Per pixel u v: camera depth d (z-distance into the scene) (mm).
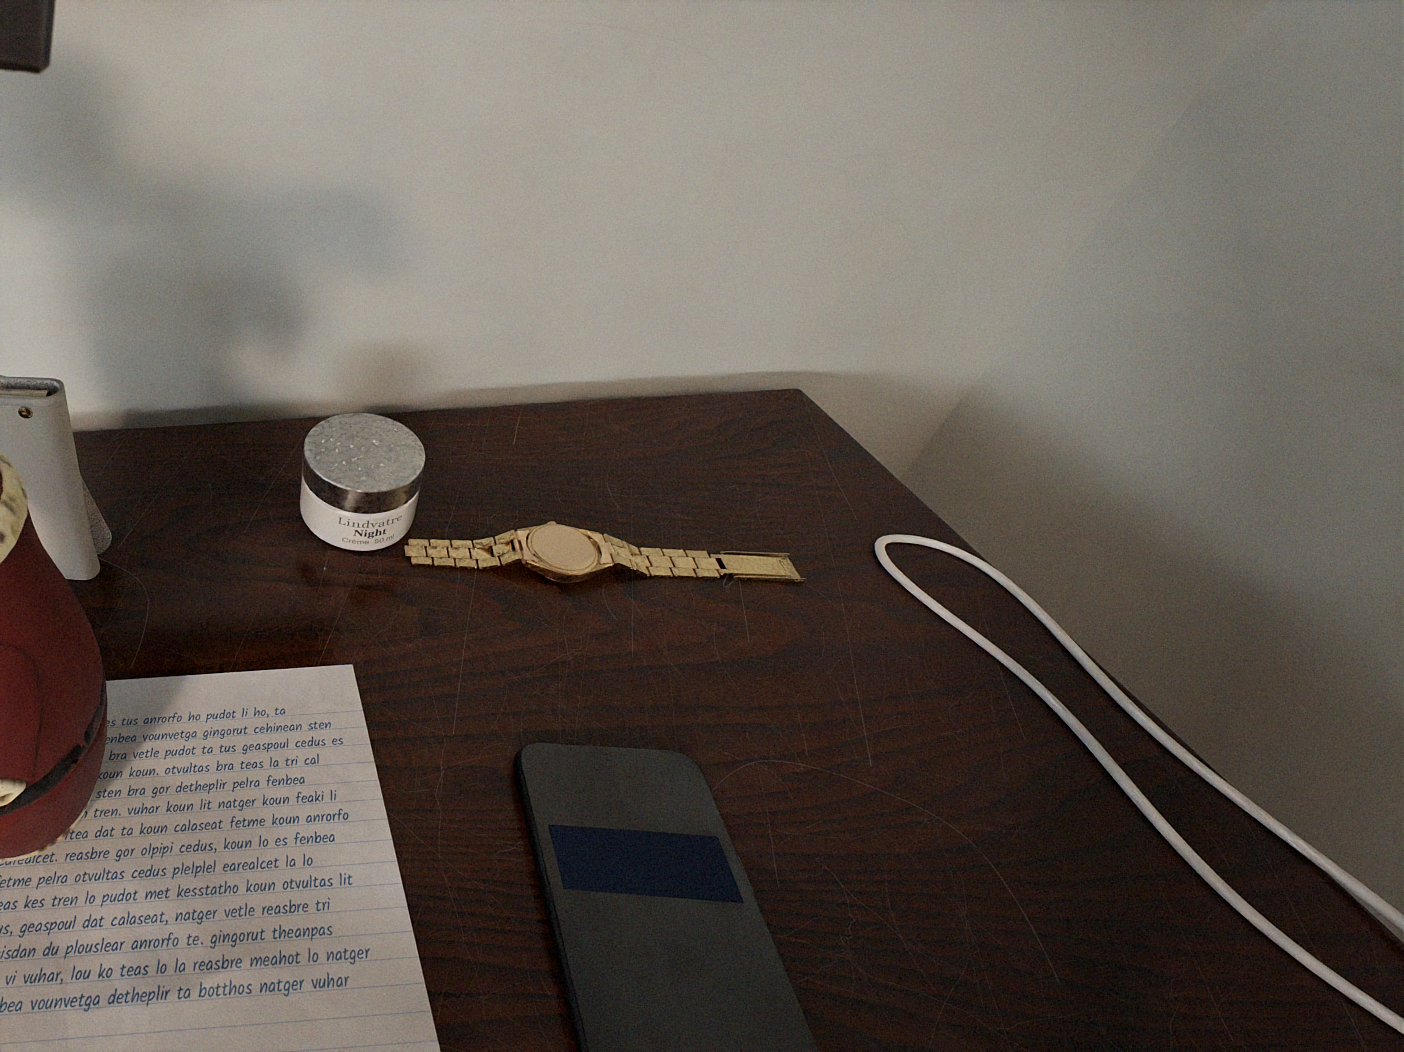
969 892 269
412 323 472
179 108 381
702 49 376
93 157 394
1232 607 403
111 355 475
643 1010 239
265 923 269
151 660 352
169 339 469
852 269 463
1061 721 315
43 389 327
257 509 424
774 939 260
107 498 435
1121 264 441
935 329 497
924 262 463
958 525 546
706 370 509
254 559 397
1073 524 474
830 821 288
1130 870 272
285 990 253
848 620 356
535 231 435
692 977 245
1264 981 247
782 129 404
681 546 394
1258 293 386
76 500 355
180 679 344
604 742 315
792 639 349
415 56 371
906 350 507
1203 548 413
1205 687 416
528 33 367
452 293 459
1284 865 272
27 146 389
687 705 326
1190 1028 238
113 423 510
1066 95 401
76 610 241
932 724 316
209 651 355
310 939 264
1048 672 332
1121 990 246
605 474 436
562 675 339
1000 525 517
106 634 364
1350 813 365
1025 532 502
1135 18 378
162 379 489
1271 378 383
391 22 360
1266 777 394
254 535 409
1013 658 338
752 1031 234
